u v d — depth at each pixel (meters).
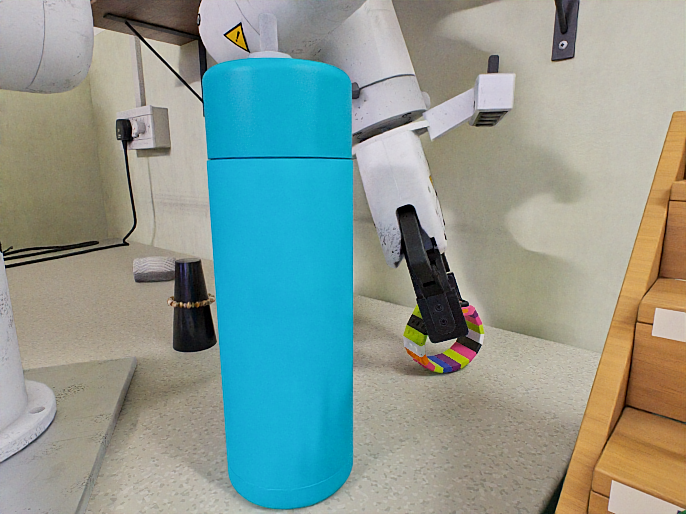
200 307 0.429
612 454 0.132
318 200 0.197
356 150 0.344
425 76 0.520
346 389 0.232
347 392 0.234
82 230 1.230
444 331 0.344
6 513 0.215
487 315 0.516
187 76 0.864
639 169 0.394
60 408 0.311
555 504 0.249
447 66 0.500
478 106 0.304
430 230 0.322
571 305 0.451
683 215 0.175
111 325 0.506
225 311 0.214
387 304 0.580
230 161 0.192
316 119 0.190
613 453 0.132
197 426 0.304
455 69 0.494
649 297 0.155
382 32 0.324
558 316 0.461
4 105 1.064
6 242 1.104
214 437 0.291
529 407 0.326
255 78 0.181
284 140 0.187
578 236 0.436
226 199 0.198
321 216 0.200
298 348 0.207
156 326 0.502
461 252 0.525
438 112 0.341
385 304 0.580
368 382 0.366
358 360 0.409
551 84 0.431
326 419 0.222
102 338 0.466
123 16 0.695
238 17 0.279
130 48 0.977
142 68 0.980
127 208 1.158
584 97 0.413
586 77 0.410
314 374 0.213
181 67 0.873
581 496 0.131
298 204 0.193
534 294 0.475
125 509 0.229
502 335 0.469
